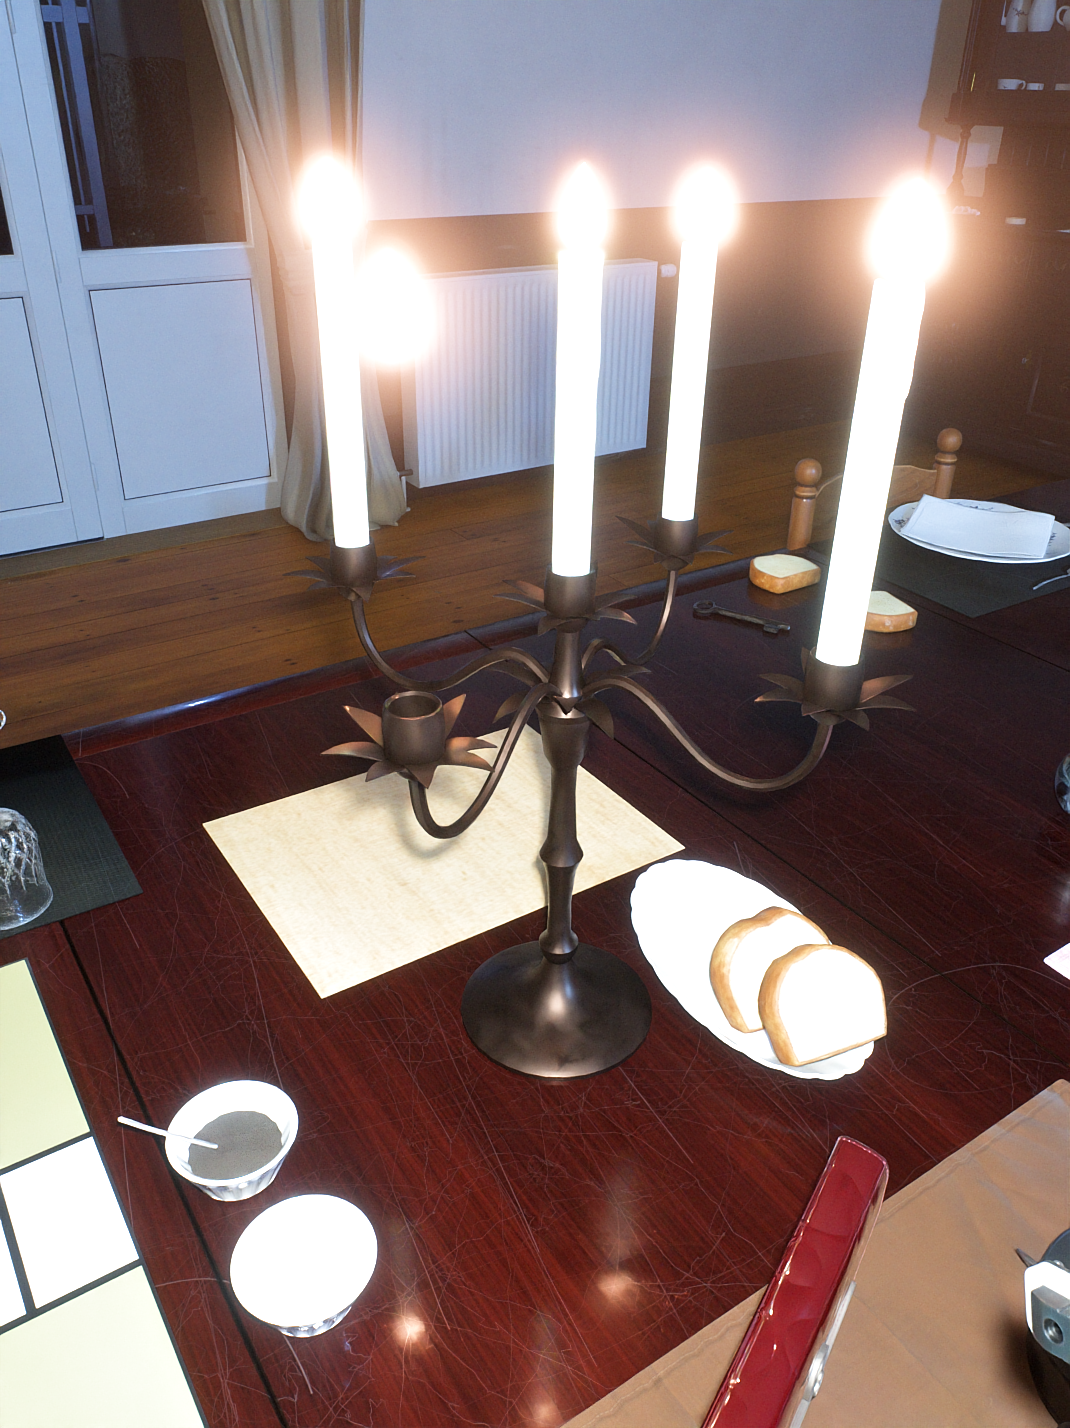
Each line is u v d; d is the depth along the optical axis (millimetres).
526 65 3691
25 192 3171
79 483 3593
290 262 3341
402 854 974
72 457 3547
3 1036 779
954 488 4373
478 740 551
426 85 3537
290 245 3321
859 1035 736
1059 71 4453
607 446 4370
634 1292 624
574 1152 706
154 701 2767
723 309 4593
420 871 953
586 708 663
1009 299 4365
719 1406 472
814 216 4653
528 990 797
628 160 4054
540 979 792
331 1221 633
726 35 4060
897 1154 708
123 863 953
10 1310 606
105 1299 612
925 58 4625
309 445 3677
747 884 907
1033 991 839
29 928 879
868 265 4944
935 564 1591
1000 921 910
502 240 3911
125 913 900
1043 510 1815
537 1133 718
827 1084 758
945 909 922
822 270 4805
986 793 1076
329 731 1158
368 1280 592
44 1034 782
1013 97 4282
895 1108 740
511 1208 670
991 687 1269
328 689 1238
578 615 646
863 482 530
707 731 1171
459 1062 769
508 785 1073
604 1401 571
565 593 638
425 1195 676
